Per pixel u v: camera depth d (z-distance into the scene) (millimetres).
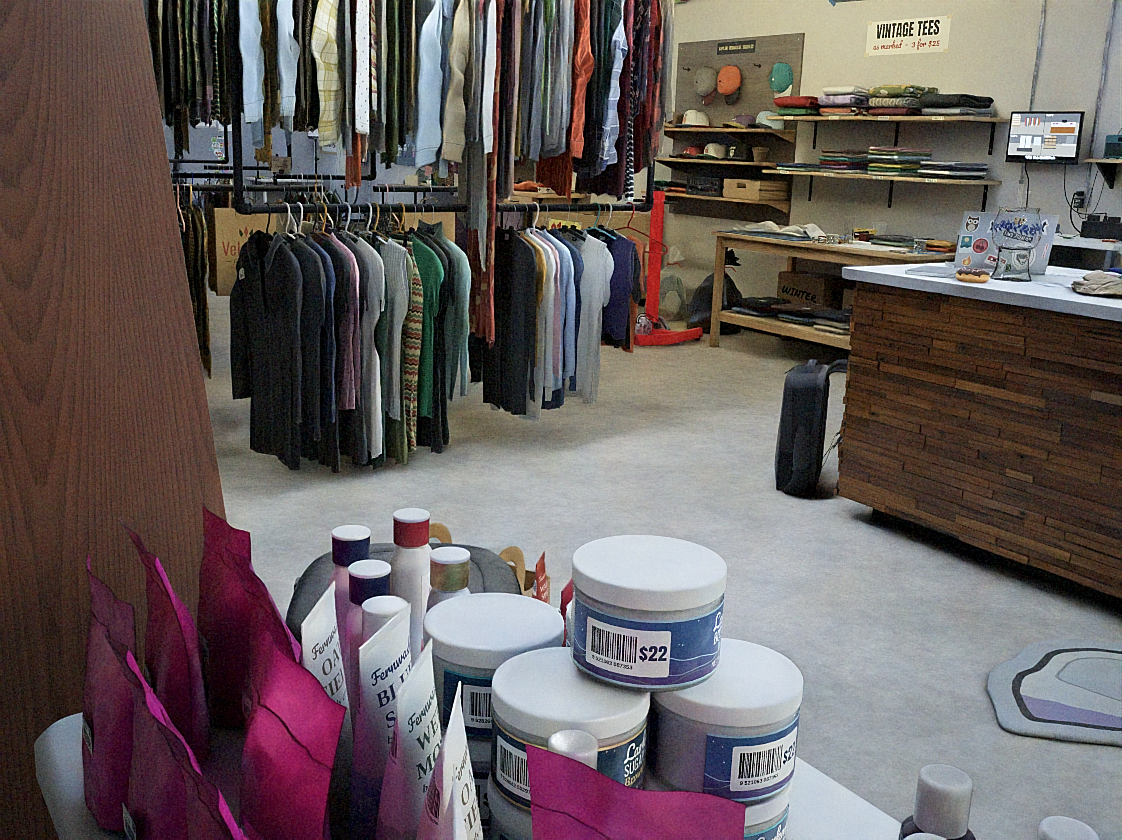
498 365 4811
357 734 800
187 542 1431
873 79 7010
